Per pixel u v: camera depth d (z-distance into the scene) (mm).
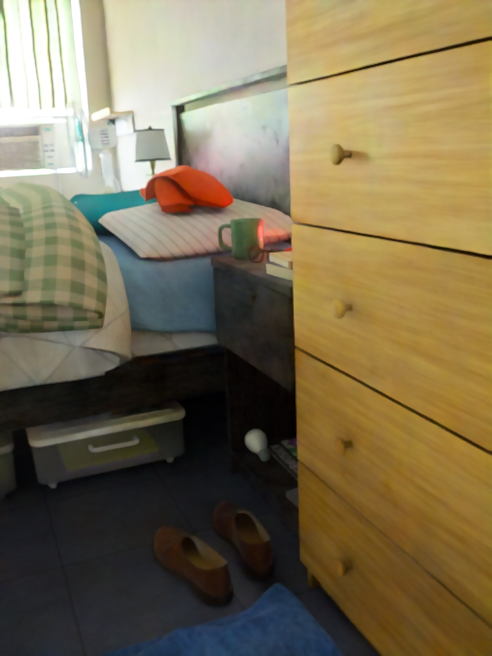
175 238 1679
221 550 1436
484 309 708
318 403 1112
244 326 1492
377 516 981
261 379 1752
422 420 842
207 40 2610
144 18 3393
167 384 1716
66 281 1361
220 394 2381
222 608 1247
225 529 1460
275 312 1322
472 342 733
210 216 1819
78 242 1454
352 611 1100
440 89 722
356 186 909
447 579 837
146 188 1819
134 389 1683
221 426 2099
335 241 984
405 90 779
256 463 1673
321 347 1074
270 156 2100
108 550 1452
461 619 819
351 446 1022
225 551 1431
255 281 1393
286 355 1302
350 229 940
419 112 761
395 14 774
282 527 1515
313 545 1212
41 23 4156
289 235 1787
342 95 908
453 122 711
